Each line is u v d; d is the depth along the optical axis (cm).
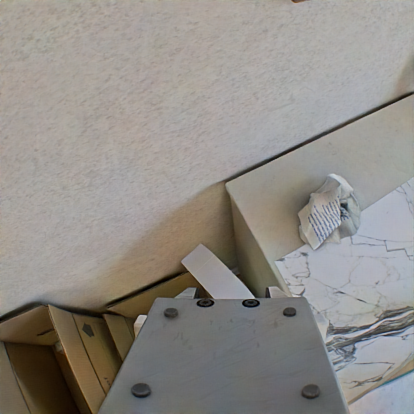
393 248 51.6
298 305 13.8
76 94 31.9
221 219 81.9
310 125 60.4
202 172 58.2
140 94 36.4
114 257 73.3
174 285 106.6
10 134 31.5
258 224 57.5
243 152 58.4
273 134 57.4
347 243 53.5
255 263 76.7
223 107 45.1
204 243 92.2
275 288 21.7
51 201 45.4
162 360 10.3
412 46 49.3
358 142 61.3
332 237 53.0
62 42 25.7
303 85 48.1
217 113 45.7
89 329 90.1
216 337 11.8
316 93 51.5
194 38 32.4
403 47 48.6
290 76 44.8
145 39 29.9
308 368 9.3
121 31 27.8
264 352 10.5
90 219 54.8
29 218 46.1
